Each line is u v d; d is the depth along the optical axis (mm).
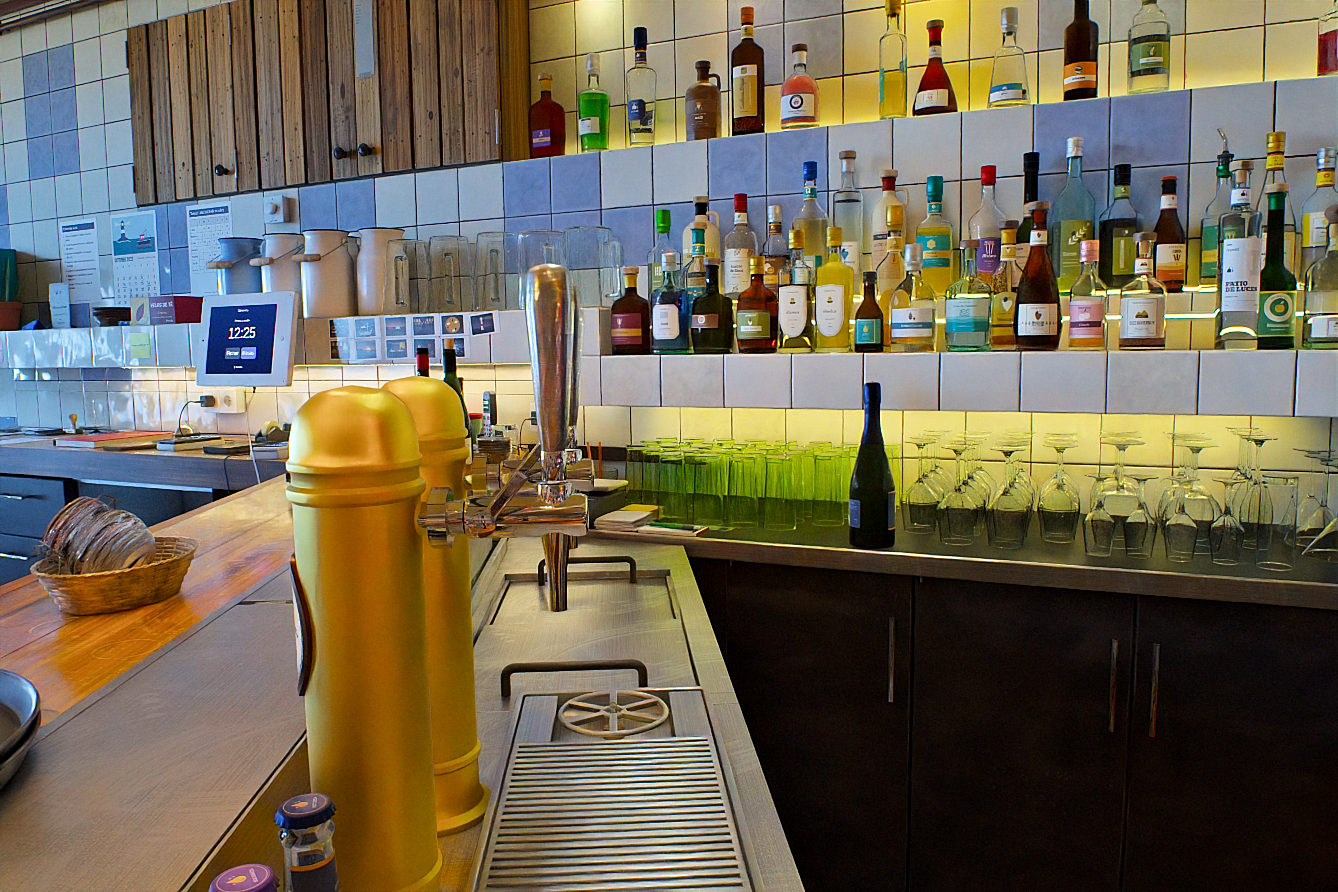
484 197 2560
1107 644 1654
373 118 2676
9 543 3134
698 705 1009
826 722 1890
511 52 2551
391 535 592
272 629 990
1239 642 1566
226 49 2890
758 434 2458
